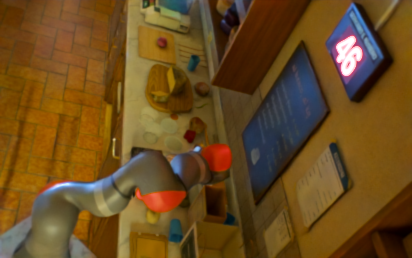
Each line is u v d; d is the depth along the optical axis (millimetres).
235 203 2428
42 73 3926
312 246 1763
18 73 3822
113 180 1667
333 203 1695
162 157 1668
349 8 1763
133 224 2209
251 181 2304
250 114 2506
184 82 2877
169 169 1662
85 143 3605
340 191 1653
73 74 4062
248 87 2486
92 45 4423
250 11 2151
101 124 3799
